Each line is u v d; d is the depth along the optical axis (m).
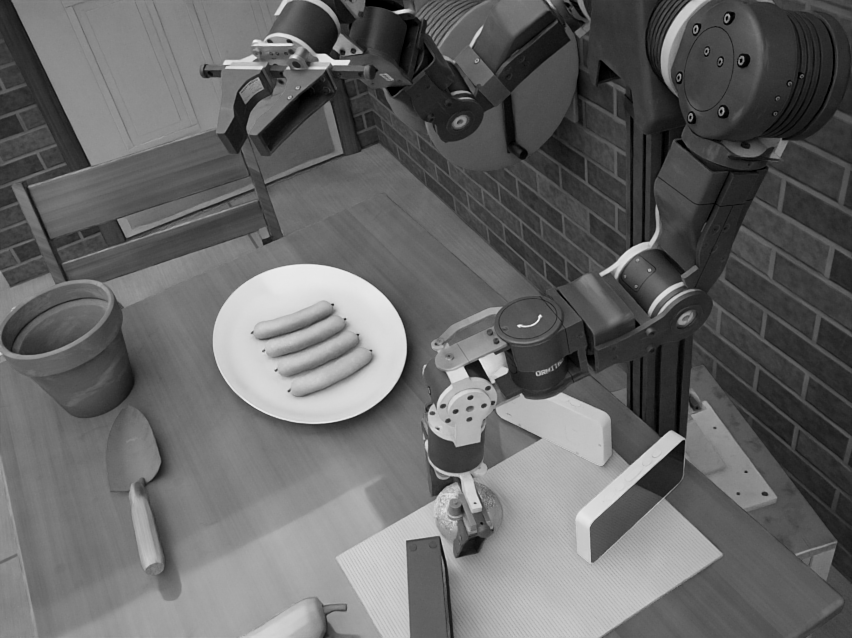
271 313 1.230
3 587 1.871
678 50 0.693
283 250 1.363
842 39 0.631
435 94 0.899
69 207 1.545
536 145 1.687
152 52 2.592
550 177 1.985
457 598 0.839
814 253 1.289
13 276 2.780
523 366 0.761
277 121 0.714
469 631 0.810
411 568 0.802
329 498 0.965
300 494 0.977
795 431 1.522
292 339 1.145
